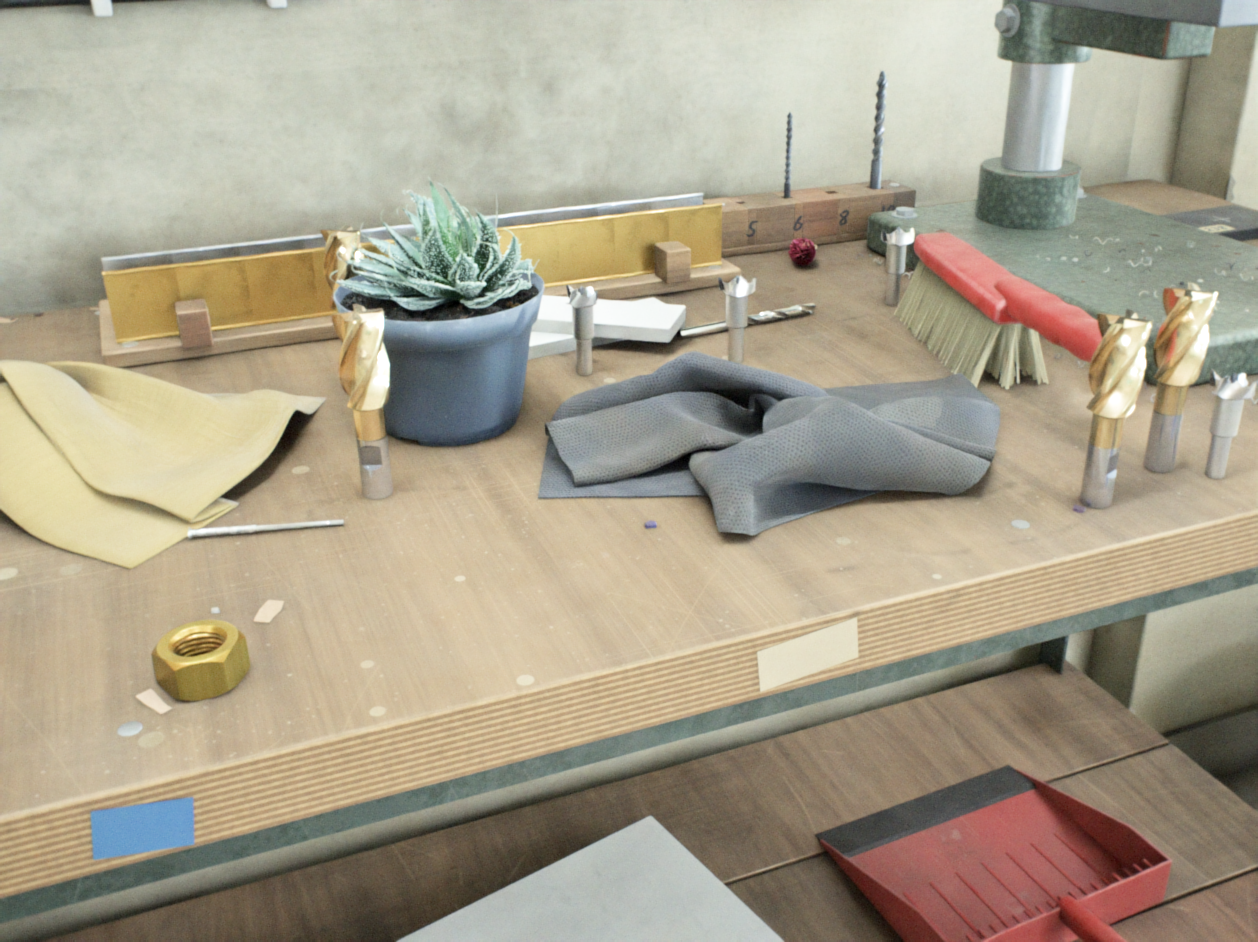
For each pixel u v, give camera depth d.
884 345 0.869
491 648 0.538
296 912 1.162
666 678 0.537
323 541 0.624
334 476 0.691
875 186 1.115
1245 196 1.289
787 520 0.637
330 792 0.494
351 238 0.764
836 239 1.100
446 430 0.718
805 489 0.668
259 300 0.876
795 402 0.674
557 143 1.069
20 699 0.508
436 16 0.990
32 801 0.452
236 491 0.675
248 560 0.608
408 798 0.552
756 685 0.559
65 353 0.869
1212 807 1.280
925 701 1.445
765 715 0.616
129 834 0.467
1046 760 1.349
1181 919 1.145
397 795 0.549
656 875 1.117
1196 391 0.790
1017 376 0.798
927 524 0.635
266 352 0.867
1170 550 0.631
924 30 1.161
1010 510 0.648
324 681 0.517
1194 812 1.273
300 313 0.890
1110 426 0.628
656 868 1.125
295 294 0.884
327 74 0.976
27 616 0.564
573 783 1.359
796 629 0.555
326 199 1.014
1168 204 1.216
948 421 0.713
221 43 0.939
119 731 0.488
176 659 0.500
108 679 0.520
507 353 0.710
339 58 0.975
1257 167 1.279
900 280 0.939
